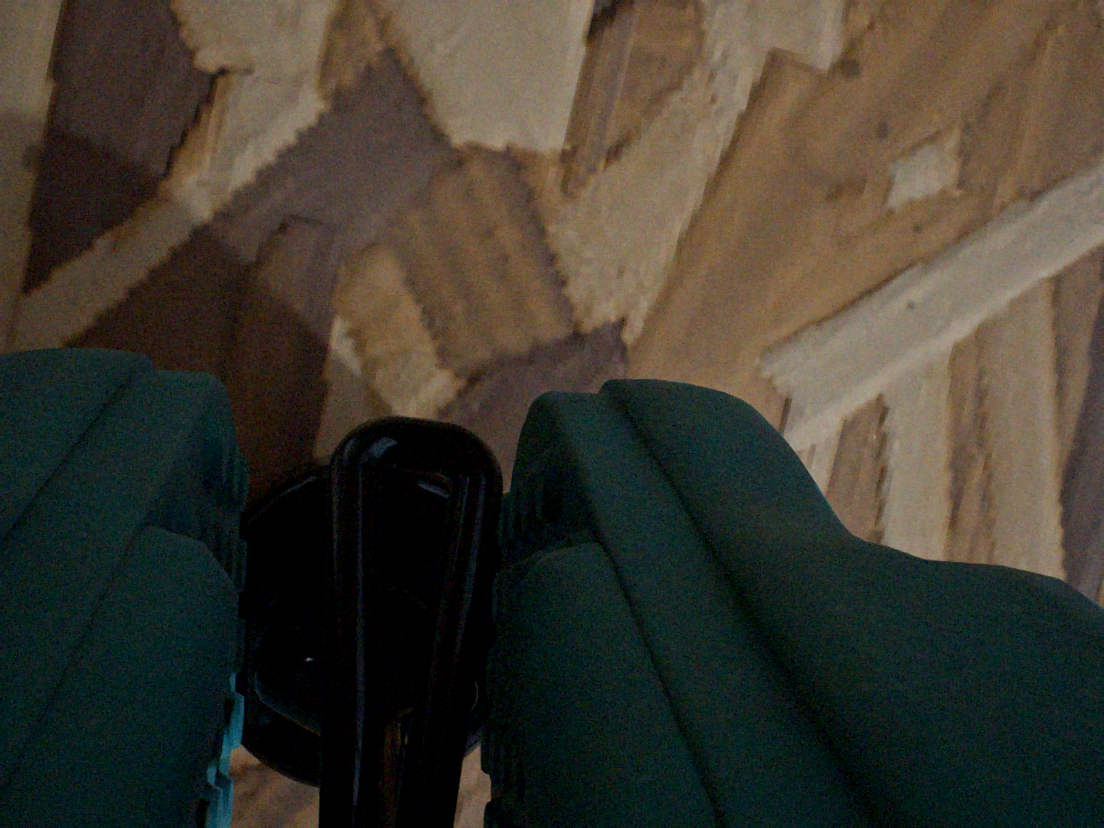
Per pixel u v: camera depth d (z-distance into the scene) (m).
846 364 0.085
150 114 0.077
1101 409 0.089
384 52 0.079
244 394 0.079
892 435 0.086
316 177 0.079
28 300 0.076
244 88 0.078
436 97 0.079
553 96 0.081
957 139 0.085
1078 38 0.086
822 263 0.085
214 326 0.078
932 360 0.086
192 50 0.077
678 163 0.082
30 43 0.075
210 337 0.078
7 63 0.075
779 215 0.084
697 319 0.083
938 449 0.087
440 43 0.079
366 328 0.080
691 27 0.082
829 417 0.086
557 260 0.082
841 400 0.086
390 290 0.080
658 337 0.083
